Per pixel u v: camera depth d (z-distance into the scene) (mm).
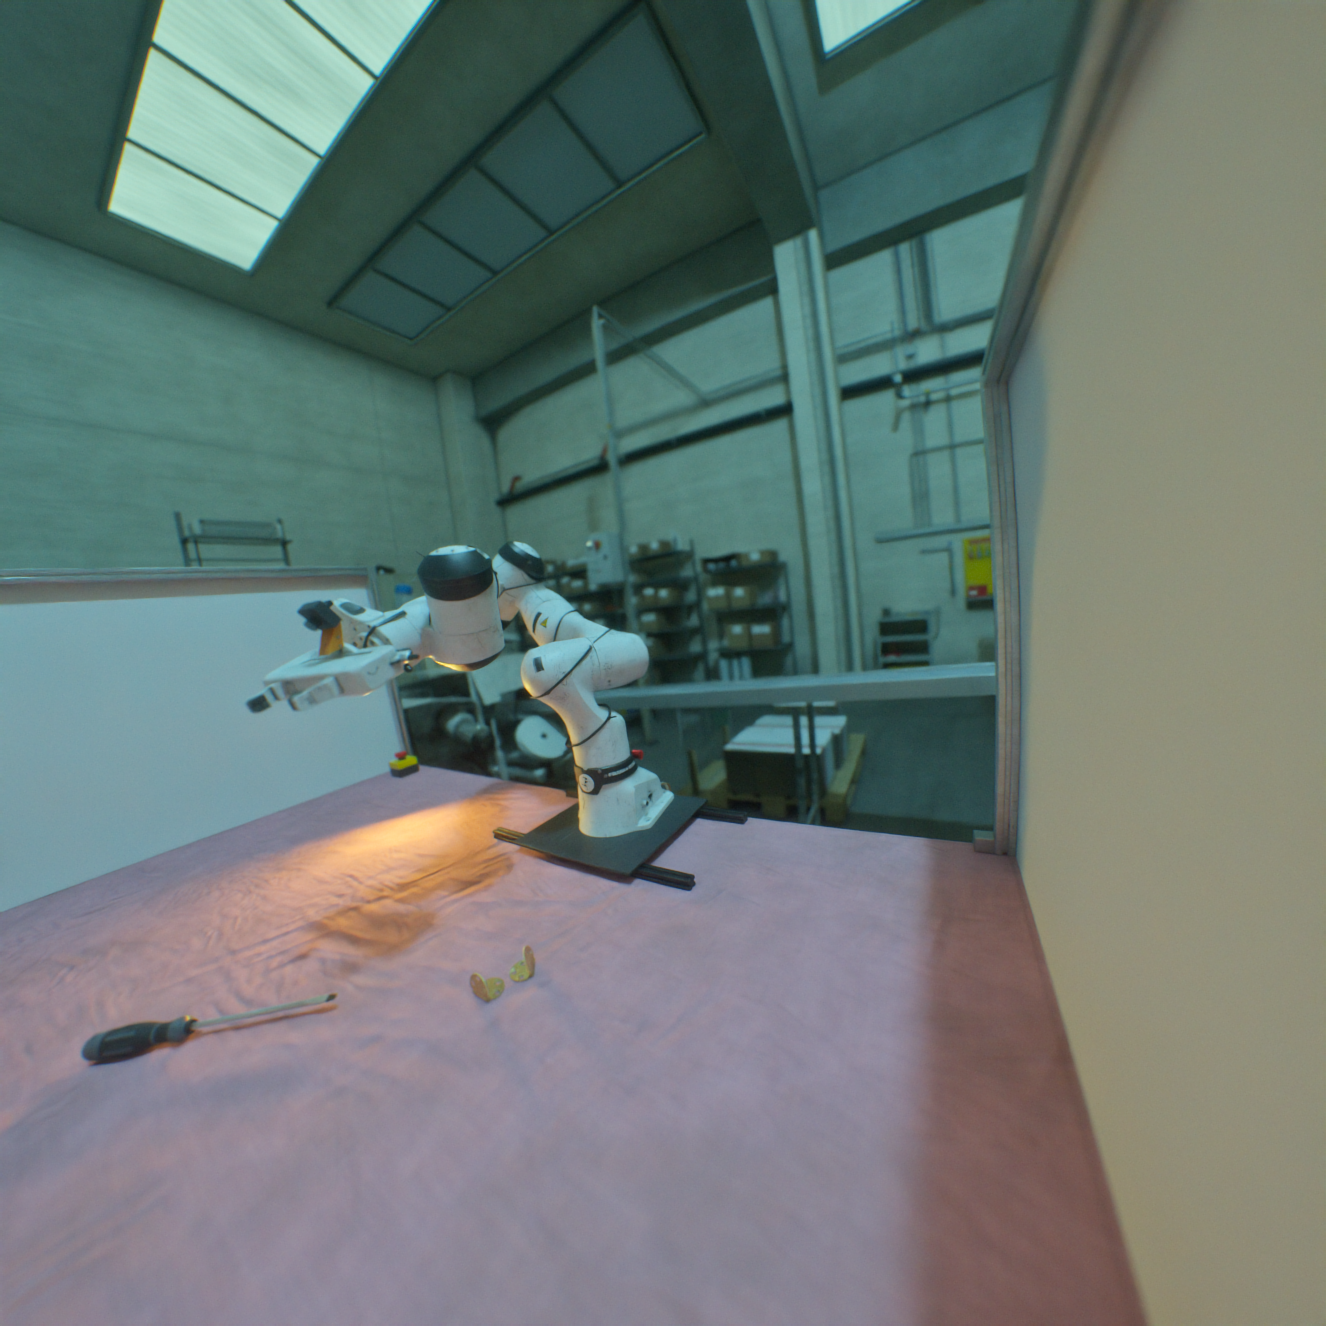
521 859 830
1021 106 3487
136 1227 290
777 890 657
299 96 2912
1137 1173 231
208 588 1083
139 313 4061
